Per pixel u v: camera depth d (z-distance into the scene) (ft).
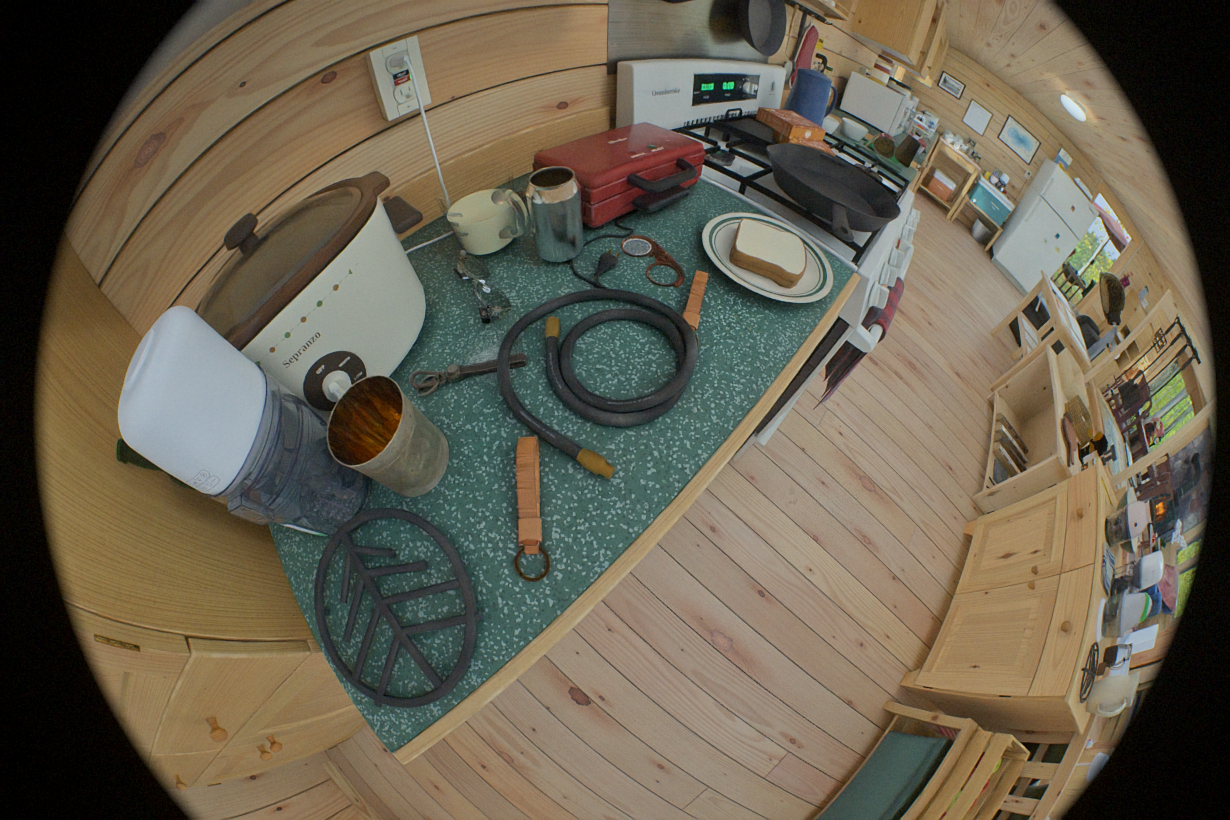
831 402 4.671
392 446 0.736
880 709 2.681
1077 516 1.513
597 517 0.971
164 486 0.477
